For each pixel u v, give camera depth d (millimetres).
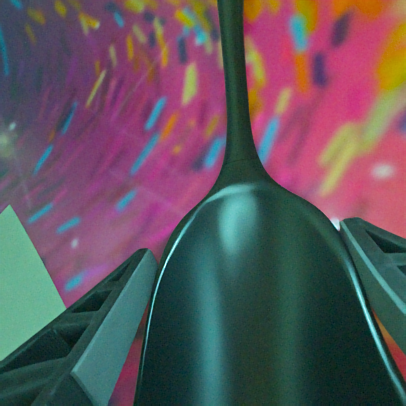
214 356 76
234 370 74
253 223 85
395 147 78
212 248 88
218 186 87
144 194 114
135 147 124
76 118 151
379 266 51
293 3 107
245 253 85
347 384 58
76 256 122
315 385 63
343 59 92
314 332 66
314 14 102
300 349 68
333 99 90
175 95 122
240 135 89
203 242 88
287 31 105
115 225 117
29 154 162
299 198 74
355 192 79
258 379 71
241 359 75
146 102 130
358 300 57
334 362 60
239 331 78
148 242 106
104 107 143
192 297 83
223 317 81
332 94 90
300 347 68
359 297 57
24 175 158
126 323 68
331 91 91
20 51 193
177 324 78
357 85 88
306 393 64
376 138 81
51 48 181
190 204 103
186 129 114
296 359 68
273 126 96
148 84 133
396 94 82
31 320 122
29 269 132
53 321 67
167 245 86
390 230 73
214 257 87
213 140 106
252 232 85
